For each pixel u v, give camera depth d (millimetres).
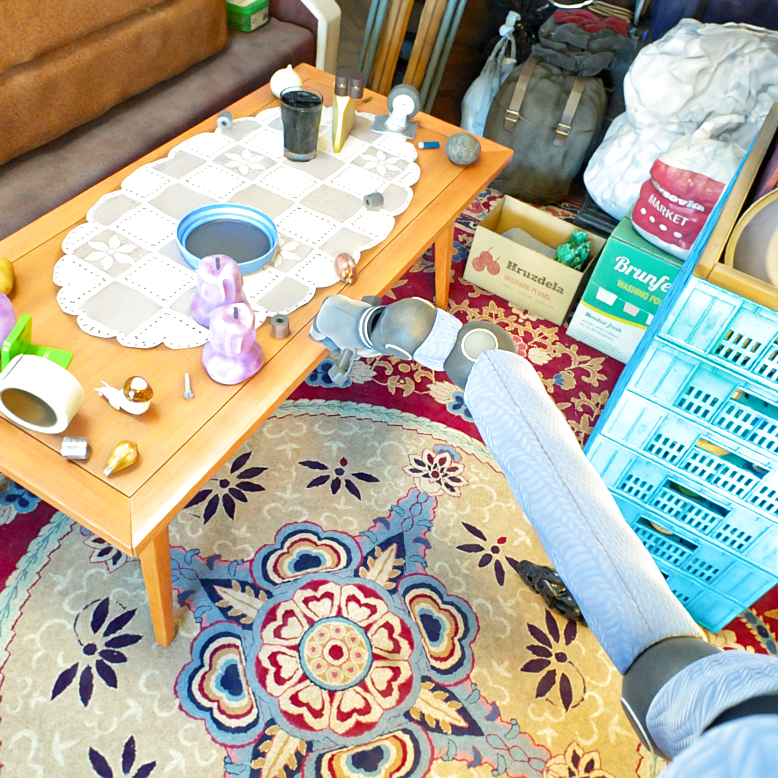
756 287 994
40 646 1324
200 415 1088
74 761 1213
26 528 1467
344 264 1305
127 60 1714
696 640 716
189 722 1275
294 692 1331
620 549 741
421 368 1898
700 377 1137
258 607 1425
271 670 1351
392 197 1509
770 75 1734
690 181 1630
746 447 1174
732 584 1389
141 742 1244
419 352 885
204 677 1327
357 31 3144
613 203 2011
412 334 880
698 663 562
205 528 1520
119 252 1295
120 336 1162
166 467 1021
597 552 739
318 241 1385
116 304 1207
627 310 1903
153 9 1734
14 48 1441
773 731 168
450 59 3090
